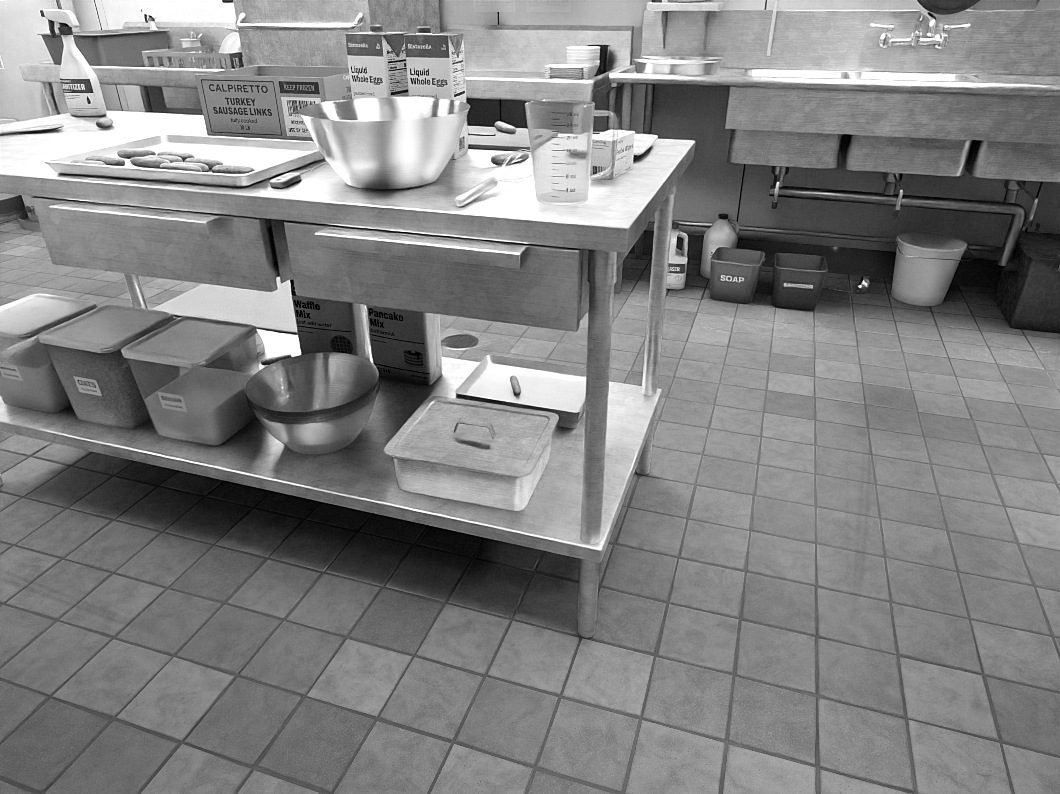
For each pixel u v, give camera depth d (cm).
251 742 134.7
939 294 315.4
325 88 163.2
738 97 277.8
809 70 316.2
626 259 376.2
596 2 335.3
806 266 324.2
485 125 378.1
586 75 299.0
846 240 347.7
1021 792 125.5
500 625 159.2
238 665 150.2
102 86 442.4
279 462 168.5
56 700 143.1
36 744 134.6
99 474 210.2
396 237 119.6
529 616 161.5
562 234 111.4
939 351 278.6
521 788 126.6
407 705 141.6
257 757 132.0
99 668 149.7
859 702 141.6
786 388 253.3
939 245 324.7
